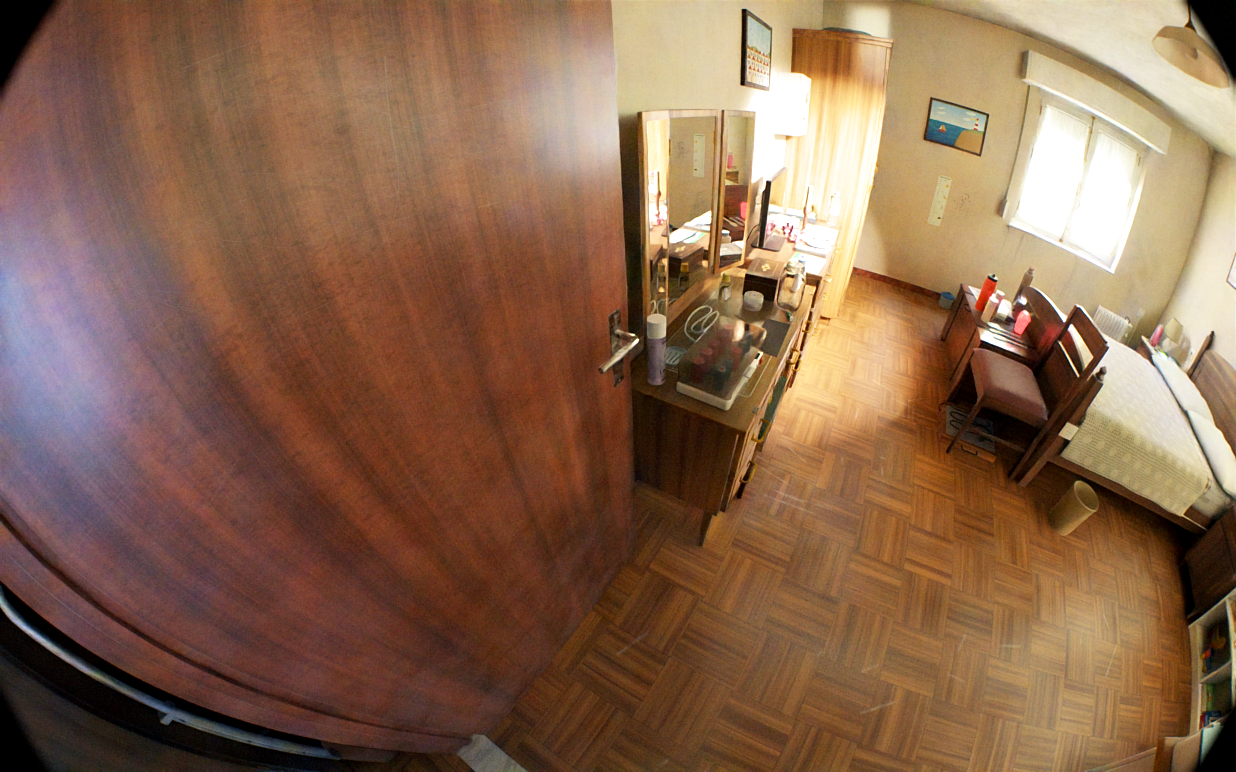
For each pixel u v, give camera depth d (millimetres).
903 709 867
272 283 254
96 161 85
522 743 929
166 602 198
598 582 1225
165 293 174
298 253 265
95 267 114
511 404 583
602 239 626
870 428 1852
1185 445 716
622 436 970
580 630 1228
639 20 675
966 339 1884
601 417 842
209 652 239
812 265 1586
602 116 509
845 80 1603
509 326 524
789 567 1348
